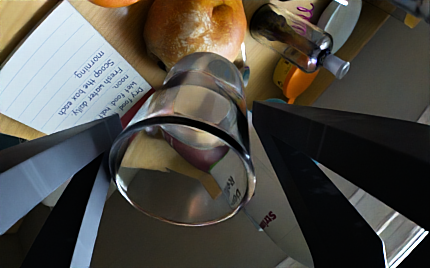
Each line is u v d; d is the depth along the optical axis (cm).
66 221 5.9
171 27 17.5
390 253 41.4
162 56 19.7
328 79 44.7
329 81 44.6
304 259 19.0
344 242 5.5
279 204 19.7
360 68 45.5
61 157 5.2
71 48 16.4
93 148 6.9
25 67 14.8
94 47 17.7
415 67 40.6
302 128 5.9
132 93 23.6
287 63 37.4
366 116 5.2
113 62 19.8
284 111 6.7
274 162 8.1
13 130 17.9
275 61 38.4
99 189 7.1
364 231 5.7
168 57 19.5
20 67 14.6
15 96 15.6
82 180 6.9
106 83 20.8
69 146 5.6
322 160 5.2
